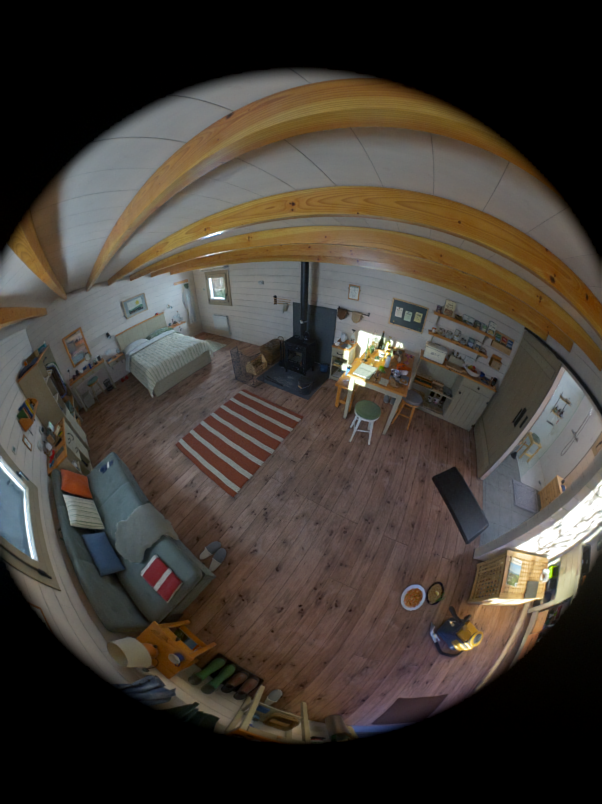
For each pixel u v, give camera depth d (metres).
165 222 0.742
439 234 0.645
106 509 1.203
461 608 0.838
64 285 1.112
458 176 0.169
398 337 2.840
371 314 2.872
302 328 3.241
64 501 0.838
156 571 0.929
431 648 0.597
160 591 0.824
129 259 1.438
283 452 2.418
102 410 2.866
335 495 2.000
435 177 0.231
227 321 4.621
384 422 2.808
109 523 1.112
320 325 3.455
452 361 2.424
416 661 0.528
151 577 0.880
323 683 0.516
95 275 1.122
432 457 2.310
